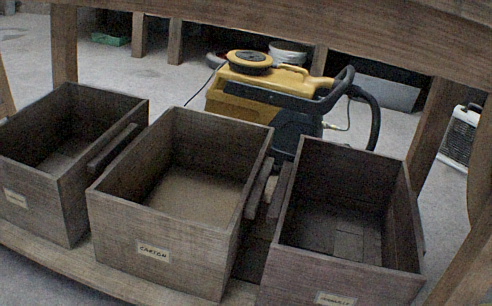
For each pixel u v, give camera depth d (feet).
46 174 2.180
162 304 2.248
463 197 4.720
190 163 3.454
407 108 6.851
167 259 2.222
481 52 1.179
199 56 7.893
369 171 3.085
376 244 2.946
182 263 2.214
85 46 7.659
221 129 3.217
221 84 4.260
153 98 5.905
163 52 7.836
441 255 3.696
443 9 0.985
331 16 1.262
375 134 3.981
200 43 8.695
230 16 1.342
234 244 2.330
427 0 0.986
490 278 1.544
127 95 3.274
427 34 1.206
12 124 2.695
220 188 3.256
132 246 2.253
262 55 4.311
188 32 9.150
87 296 2.732
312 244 2.845
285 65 4.205
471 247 1.595
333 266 1.960
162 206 2.948
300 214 3.134
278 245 1.997
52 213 2.317
